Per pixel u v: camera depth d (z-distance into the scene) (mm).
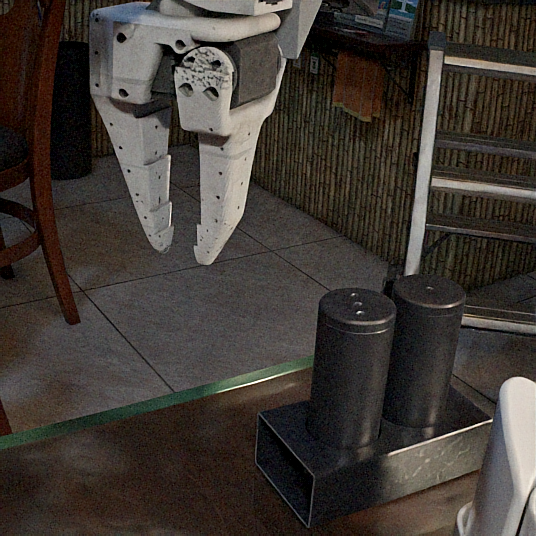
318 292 2323
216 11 301
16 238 2557
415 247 1612
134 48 294
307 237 2669
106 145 3313
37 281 2299
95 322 2110
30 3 1869
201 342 2049
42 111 1837
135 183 336
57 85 2903
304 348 2046
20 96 1939
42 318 2112
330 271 2449
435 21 2159
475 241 2304
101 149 3308
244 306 2229
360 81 2382
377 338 339
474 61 1583
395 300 361
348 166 2607
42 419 1719
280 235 2673
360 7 339
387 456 356
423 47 2164
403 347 362
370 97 2357
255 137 319
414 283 368
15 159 1813
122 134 328
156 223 342
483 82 2090
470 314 1616
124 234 2623
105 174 3125
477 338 2123
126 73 300
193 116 296
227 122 294
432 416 375
